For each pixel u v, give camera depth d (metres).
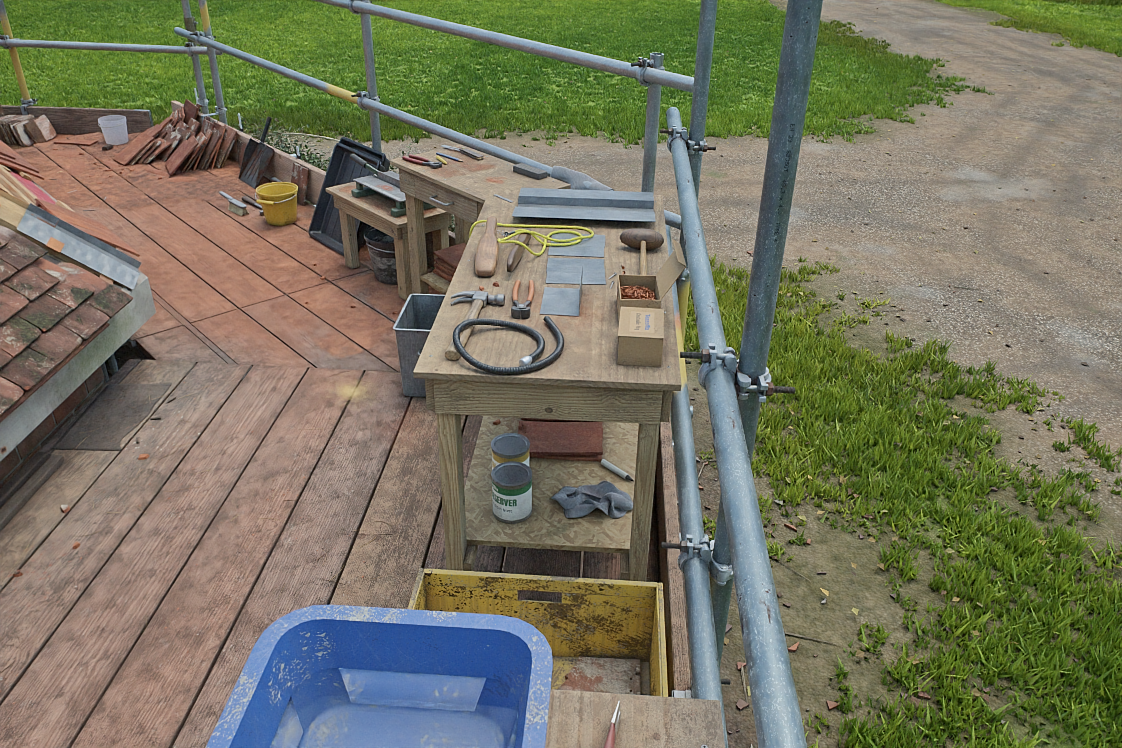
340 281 4.310
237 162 5.844
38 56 21.024
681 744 1.097
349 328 3.883
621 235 2.601
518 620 1.071
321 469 2.991
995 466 7.125
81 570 2.554
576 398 2.020
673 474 2.685
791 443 7.430
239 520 2.756
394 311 4.020
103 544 2.651
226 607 2.436
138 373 3.522
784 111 1.289
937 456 7.348
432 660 1.079
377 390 3.438
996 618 5.823
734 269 10.659
